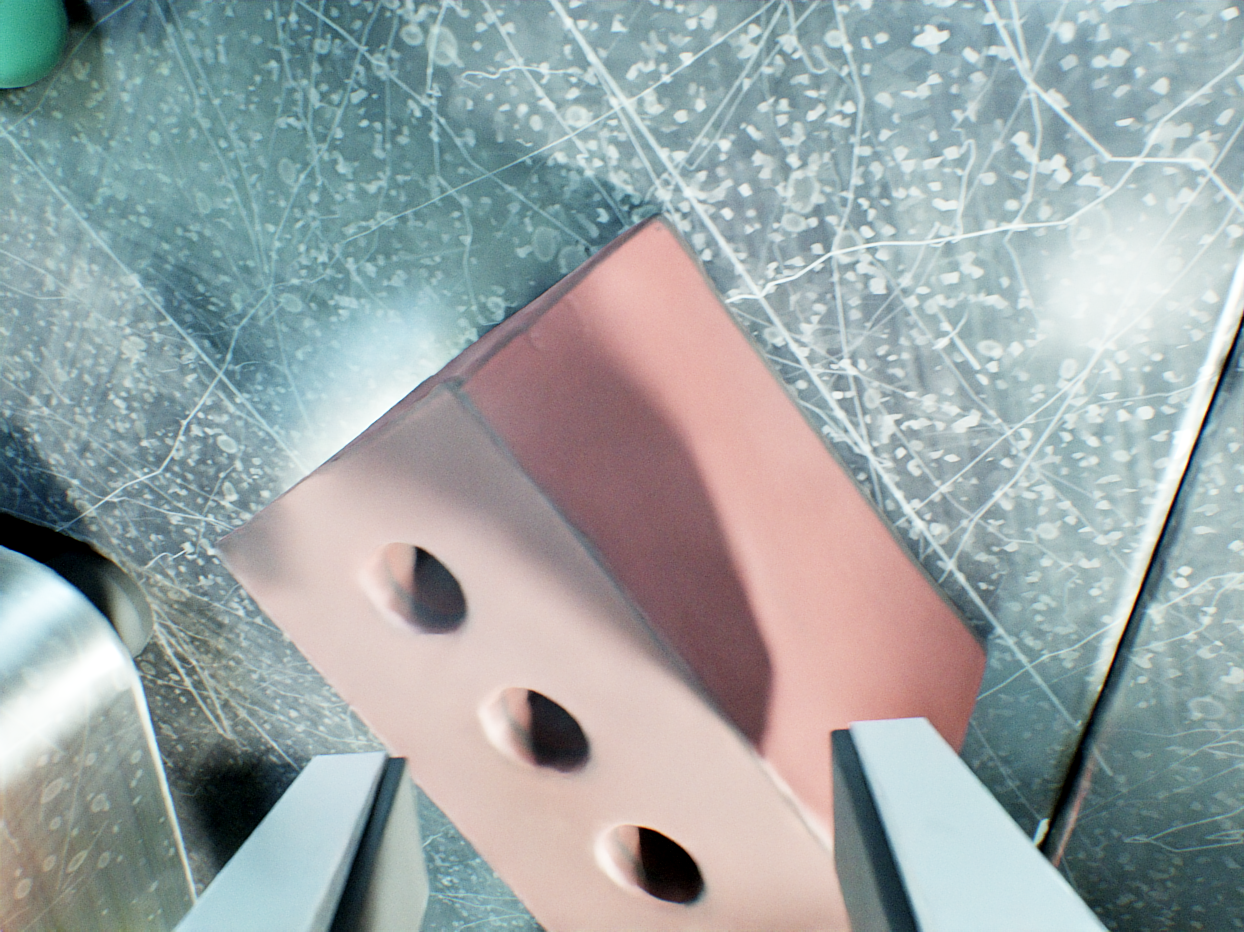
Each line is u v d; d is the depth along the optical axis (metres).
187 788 0.279
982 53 0.124
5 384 0.228
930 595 0.155
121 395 0.214
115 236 0.194
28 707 0.188
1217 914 0.169
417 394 0.144
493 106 0.152
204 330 0.196
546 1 0.142
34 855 0.194
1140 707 0.157
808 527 0.142
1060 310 0.135
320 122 0.165
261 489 0.211
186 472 0.218
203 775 0.273
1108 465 0.142
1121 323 0.132
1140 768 0.162
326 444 0.198
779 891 0.128
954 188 0.133
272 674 0.240
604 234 0.155
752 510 0.135
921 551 0.159
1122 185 0.125
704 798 0.125
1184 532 0.142
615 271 0.134
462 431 0.113
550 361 0.120
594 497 0.116
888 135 0.133
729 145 0.141
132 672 0.211
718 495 0.131
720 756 0.121
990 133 0.128
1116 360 0.135
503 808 0.143
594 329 0.127
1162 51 0.117
